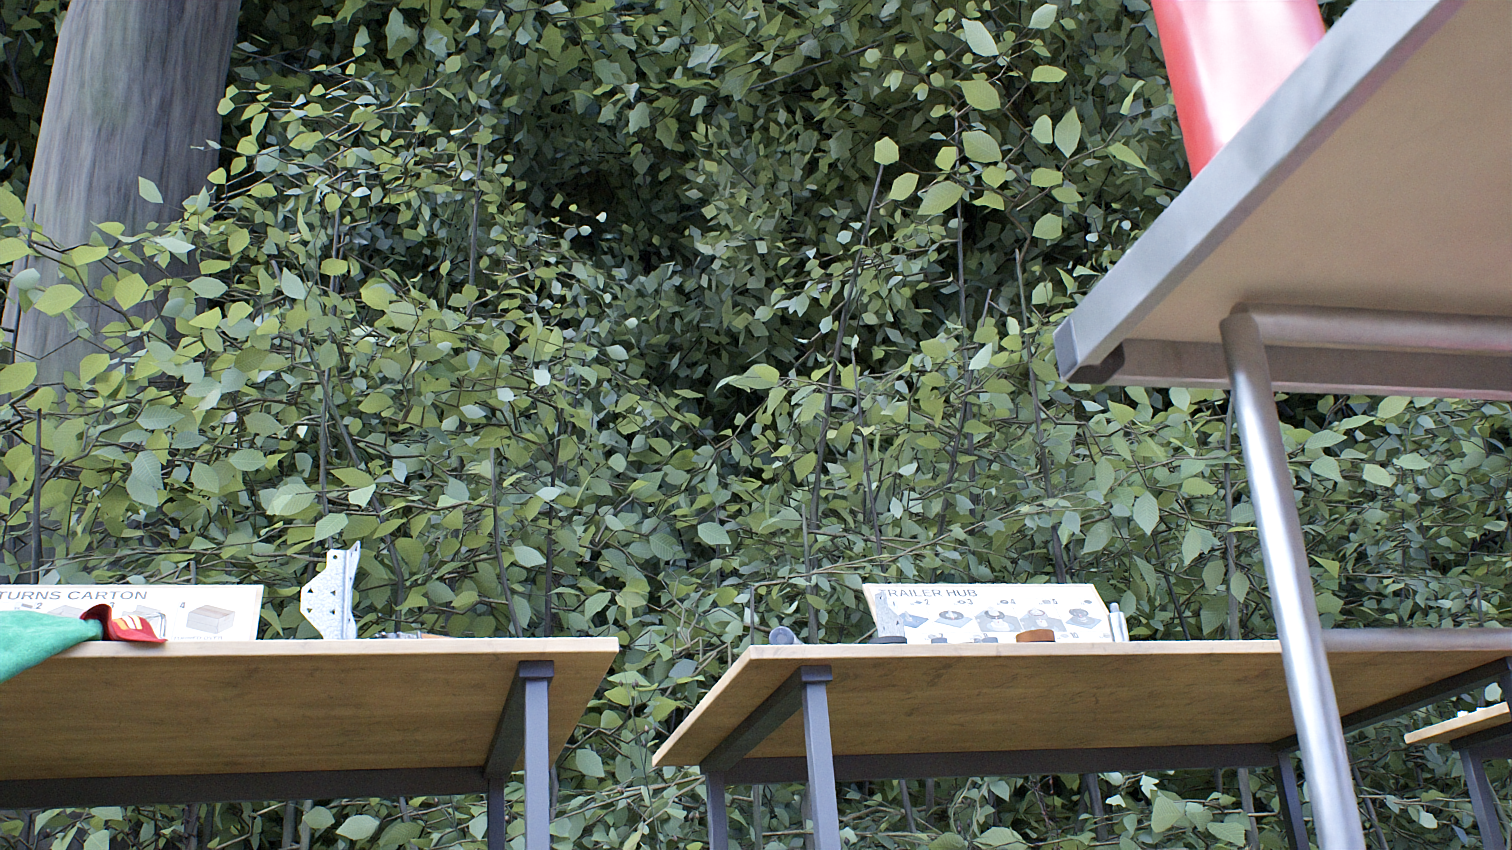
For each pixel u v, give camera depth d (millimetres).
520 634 2878
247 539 2784
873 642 1790
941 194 3148
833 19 6408
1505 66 615
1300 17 805
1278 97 628
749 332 7199
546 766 1573
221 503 3376
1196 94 814
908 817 3001
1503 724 2486
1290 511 739
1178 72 834
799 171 6435
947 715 2071
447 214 6672
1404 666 1988
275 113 6954
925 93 3385
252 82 7282
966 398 3247
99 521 3433
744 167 7310
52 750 1857
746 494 4152
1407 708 2177
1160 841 3492
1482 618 3427
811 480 4886
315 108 3119
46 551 3436
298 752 1980
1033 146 6135
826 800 1672
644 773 2524
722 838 2201
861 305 6639
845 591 3263
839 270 3565
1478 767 2568
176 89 4102
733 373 7098
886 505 5953
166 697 1646
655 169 7892
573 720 1919
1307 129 607
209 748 1914
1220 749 2465
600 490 3803
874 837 2932
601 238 8041
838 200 6820
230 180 7785
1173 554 4176
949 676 1840
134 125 3986
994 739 2275
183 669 1541
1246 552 3523
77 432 2789
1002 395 3435
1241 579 3050
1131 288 749
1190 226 695
